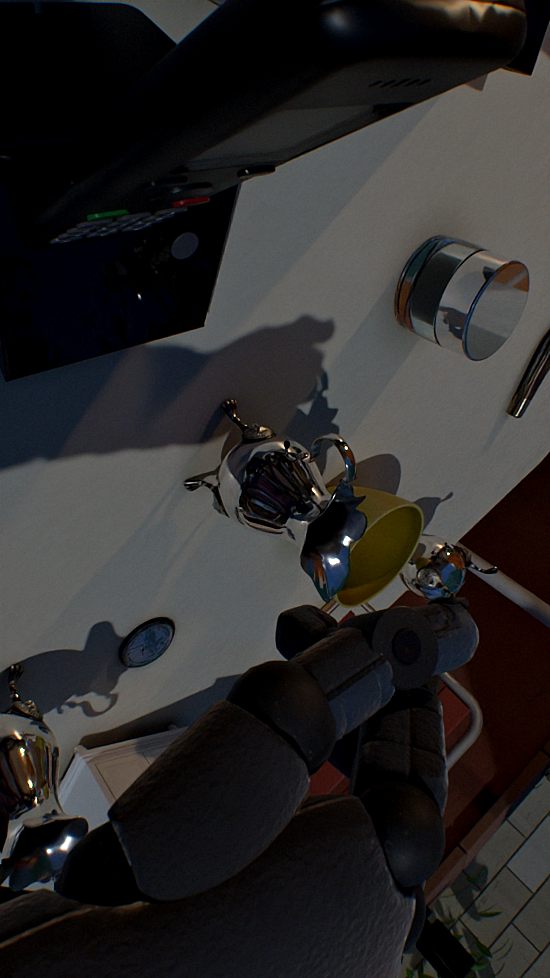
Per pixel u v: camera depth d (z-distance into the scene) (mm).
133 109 121
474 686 1616
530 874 3375
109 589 398
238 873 94
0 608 348
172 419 356
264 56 87
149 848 93
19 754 329
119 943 84
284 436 361
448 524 716
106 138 132
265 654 590
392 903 103
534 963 3118
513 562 1821
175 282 264
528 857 3428
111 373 313
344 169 341
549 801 3582
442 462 618
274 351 380
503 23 92
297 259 353
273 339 374
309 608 179
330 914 95
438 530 706
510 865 3422
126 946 83
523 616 1709
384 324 438
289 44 83
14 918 86
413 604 1802
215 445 391
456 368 537
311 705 112
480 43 90
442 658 132
